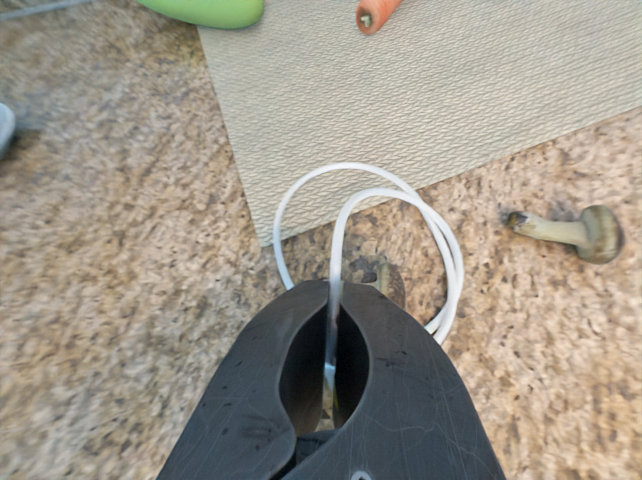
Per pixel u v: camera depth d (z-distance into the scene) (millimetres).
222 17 278
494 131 216
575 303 164
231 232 207
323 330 104
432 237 190
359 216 202
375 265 186
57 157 259
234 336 176
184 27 326
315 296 105
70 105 288
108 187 237
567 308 164
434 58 257
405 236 192
